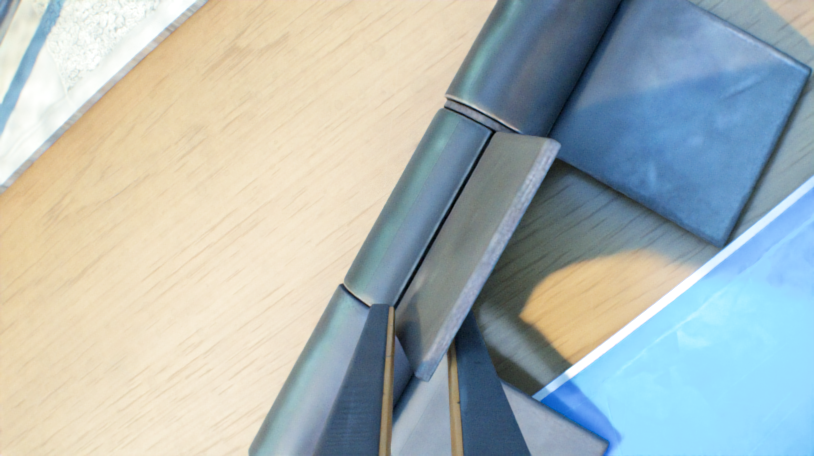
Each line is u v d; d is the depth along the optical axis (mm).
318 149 263
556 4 211
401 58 257
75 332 289
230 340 265
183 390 268
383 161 254
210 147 279
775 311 204
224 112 279
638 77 215
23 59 316
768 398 202
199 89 284
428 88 252
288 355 256
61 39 310
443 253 194
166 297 276
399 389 223
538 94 214
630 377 216
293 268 260
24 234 307
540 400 224
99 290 288
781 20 216
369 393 161
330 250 256
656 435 211
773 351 203
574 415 220
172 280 276
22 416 294
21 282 304
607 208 227
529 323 230
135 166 290
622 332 219
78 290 292
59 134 306
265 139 271
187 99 286
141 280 281
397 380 221
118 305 284
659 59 214
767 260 207
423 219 216
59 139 307
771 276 206
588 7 213
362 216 254
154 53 295
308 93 268
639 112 215
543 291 230
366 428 150
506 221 166
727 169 210
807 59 212
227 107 279
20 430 294
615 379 217
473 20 250
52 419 288
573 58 215
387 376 168
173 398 269
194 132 282
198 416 265
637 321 218
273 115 271
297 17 274
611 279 224
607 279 224
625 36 217
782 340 203
